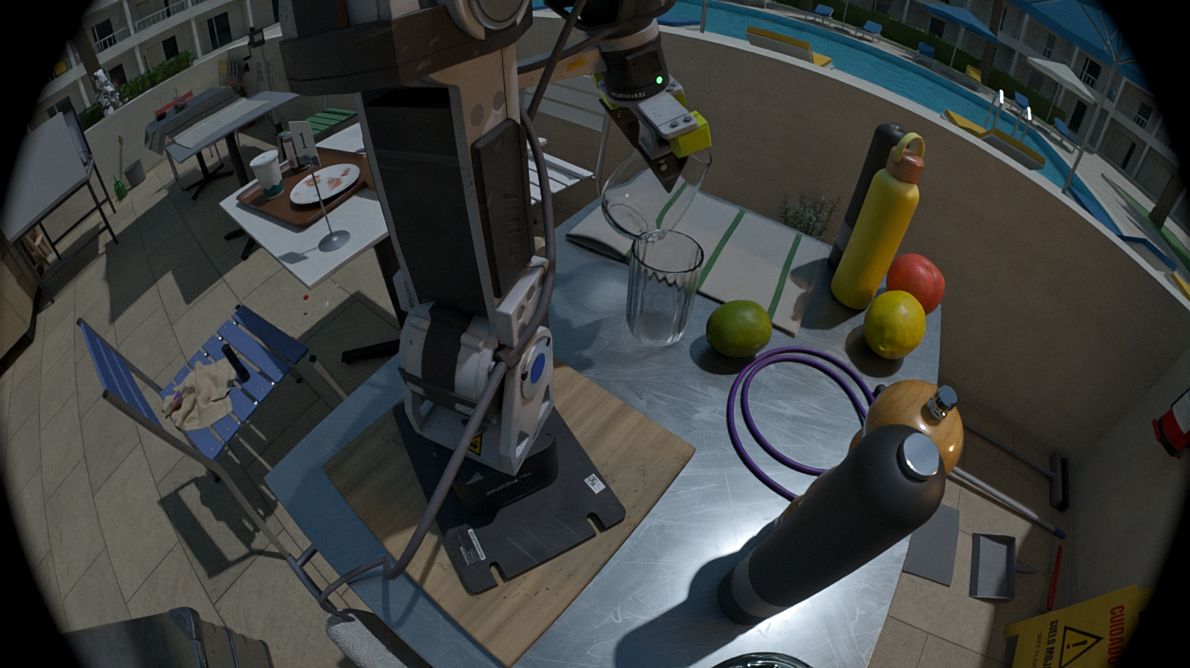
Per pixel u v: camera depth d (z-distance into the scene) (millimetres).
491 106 157
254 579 975
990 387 1393
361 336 1639
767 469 378
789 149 1424
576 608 298
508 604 285
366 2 90
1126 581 591
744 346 426
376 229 843
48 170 1364
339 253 791
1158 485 615
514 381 242
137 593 804
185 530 1017
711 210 638
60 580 687
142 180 3075
